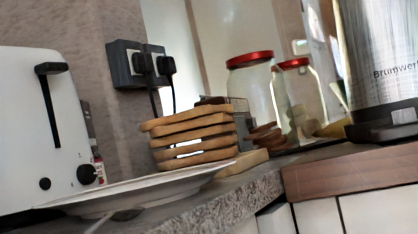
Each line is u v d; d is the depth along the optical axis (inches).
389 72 24.67
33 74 23.66
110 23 37.41
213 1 145.93
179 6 136.42
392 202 23.02
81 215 19.67
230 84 144.40
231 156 27.15
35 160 22.53
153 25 120.61
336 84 38.96
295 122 44.94
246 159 26.92
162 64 39.44
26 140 22.39
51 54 25.24
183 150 27.50
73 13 36.49
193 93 132.29
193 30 143.08
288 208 24.28
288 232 23.49
